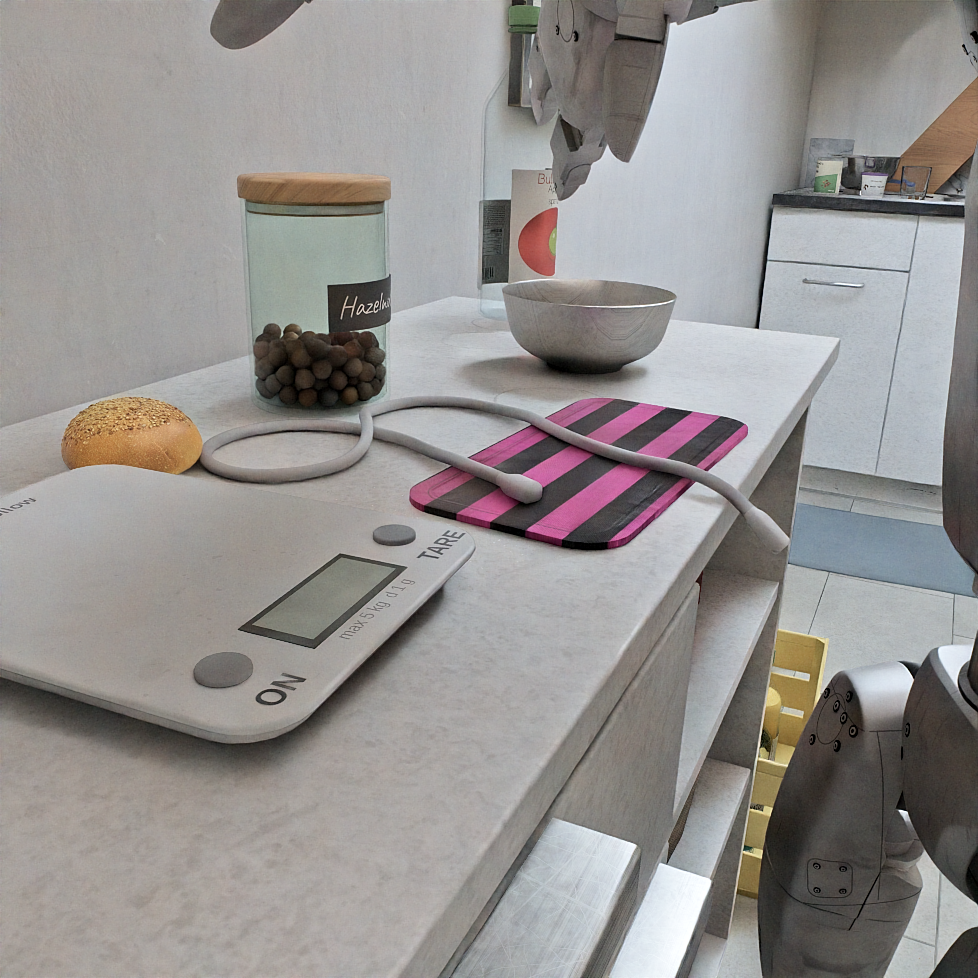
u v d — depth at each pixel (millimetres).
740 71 2195
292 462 538
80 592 341
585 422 612
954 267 2591
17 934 219
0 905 227
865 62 3052
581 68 507
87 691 285
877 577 2408
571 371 757
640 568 418
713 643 884
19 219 574
